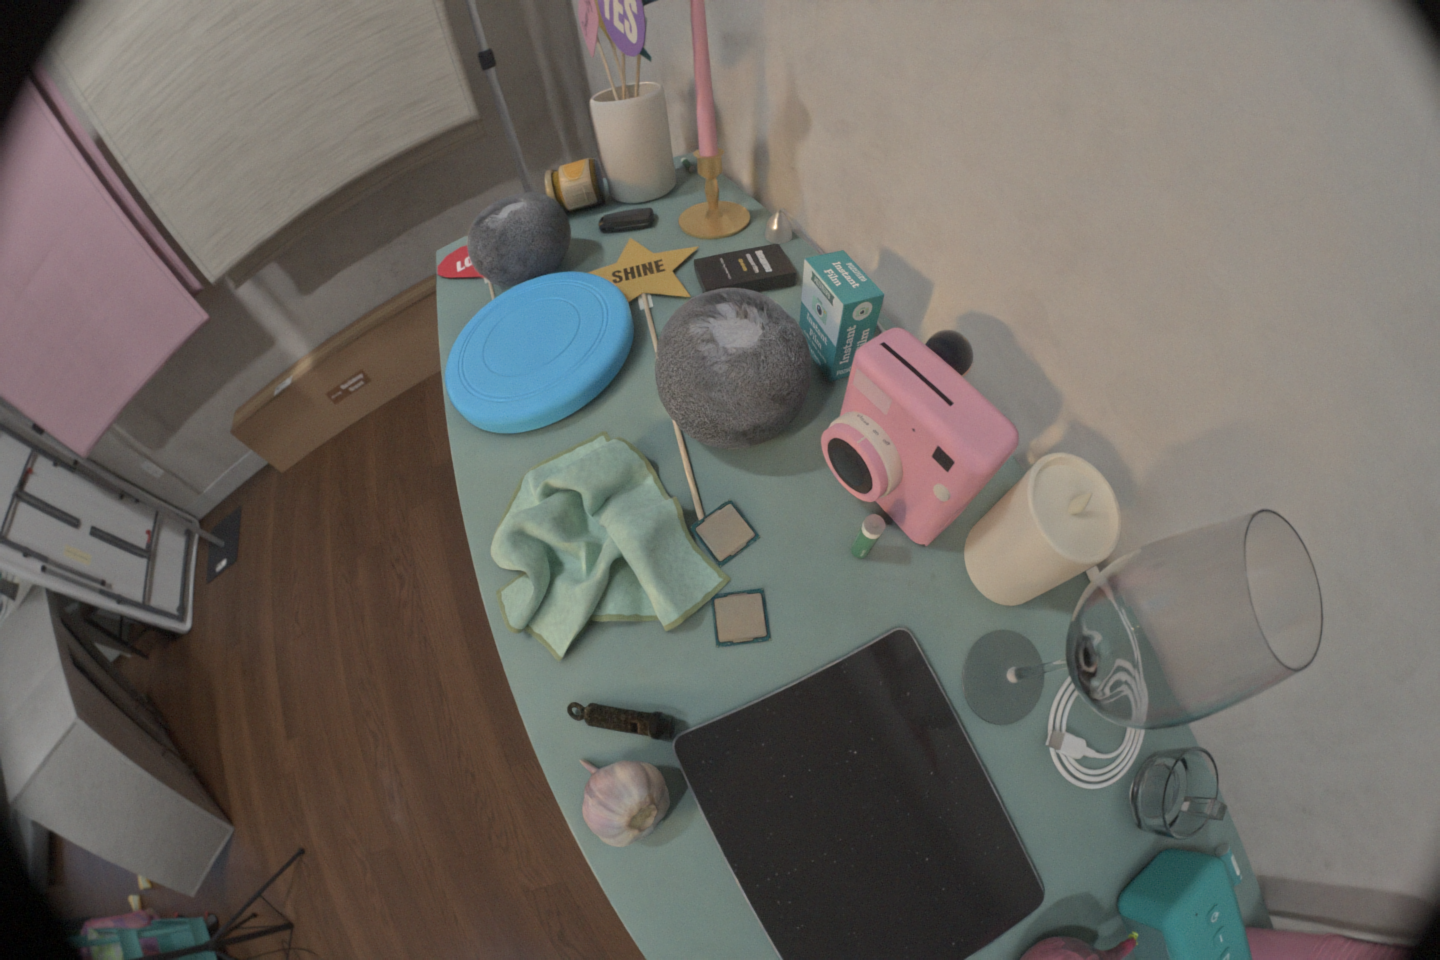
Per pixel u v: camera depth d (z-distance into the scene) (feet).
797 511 1.134
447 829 2.674
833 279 1.105
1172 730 0.782
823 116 1.255
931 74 0.821
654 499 1.128
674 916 0.687
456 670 3.372
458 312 1.566
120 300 1.361
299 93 1.593
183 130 1.074
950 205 1.038
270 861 2.086
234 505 4.186
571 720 0.900
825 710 0.887
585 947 2.270
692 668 0.960
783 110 1.409
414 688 3.264
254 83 1.278
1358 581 0.341
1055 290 0.882
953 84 0.790
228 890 1.692
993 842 0.712
